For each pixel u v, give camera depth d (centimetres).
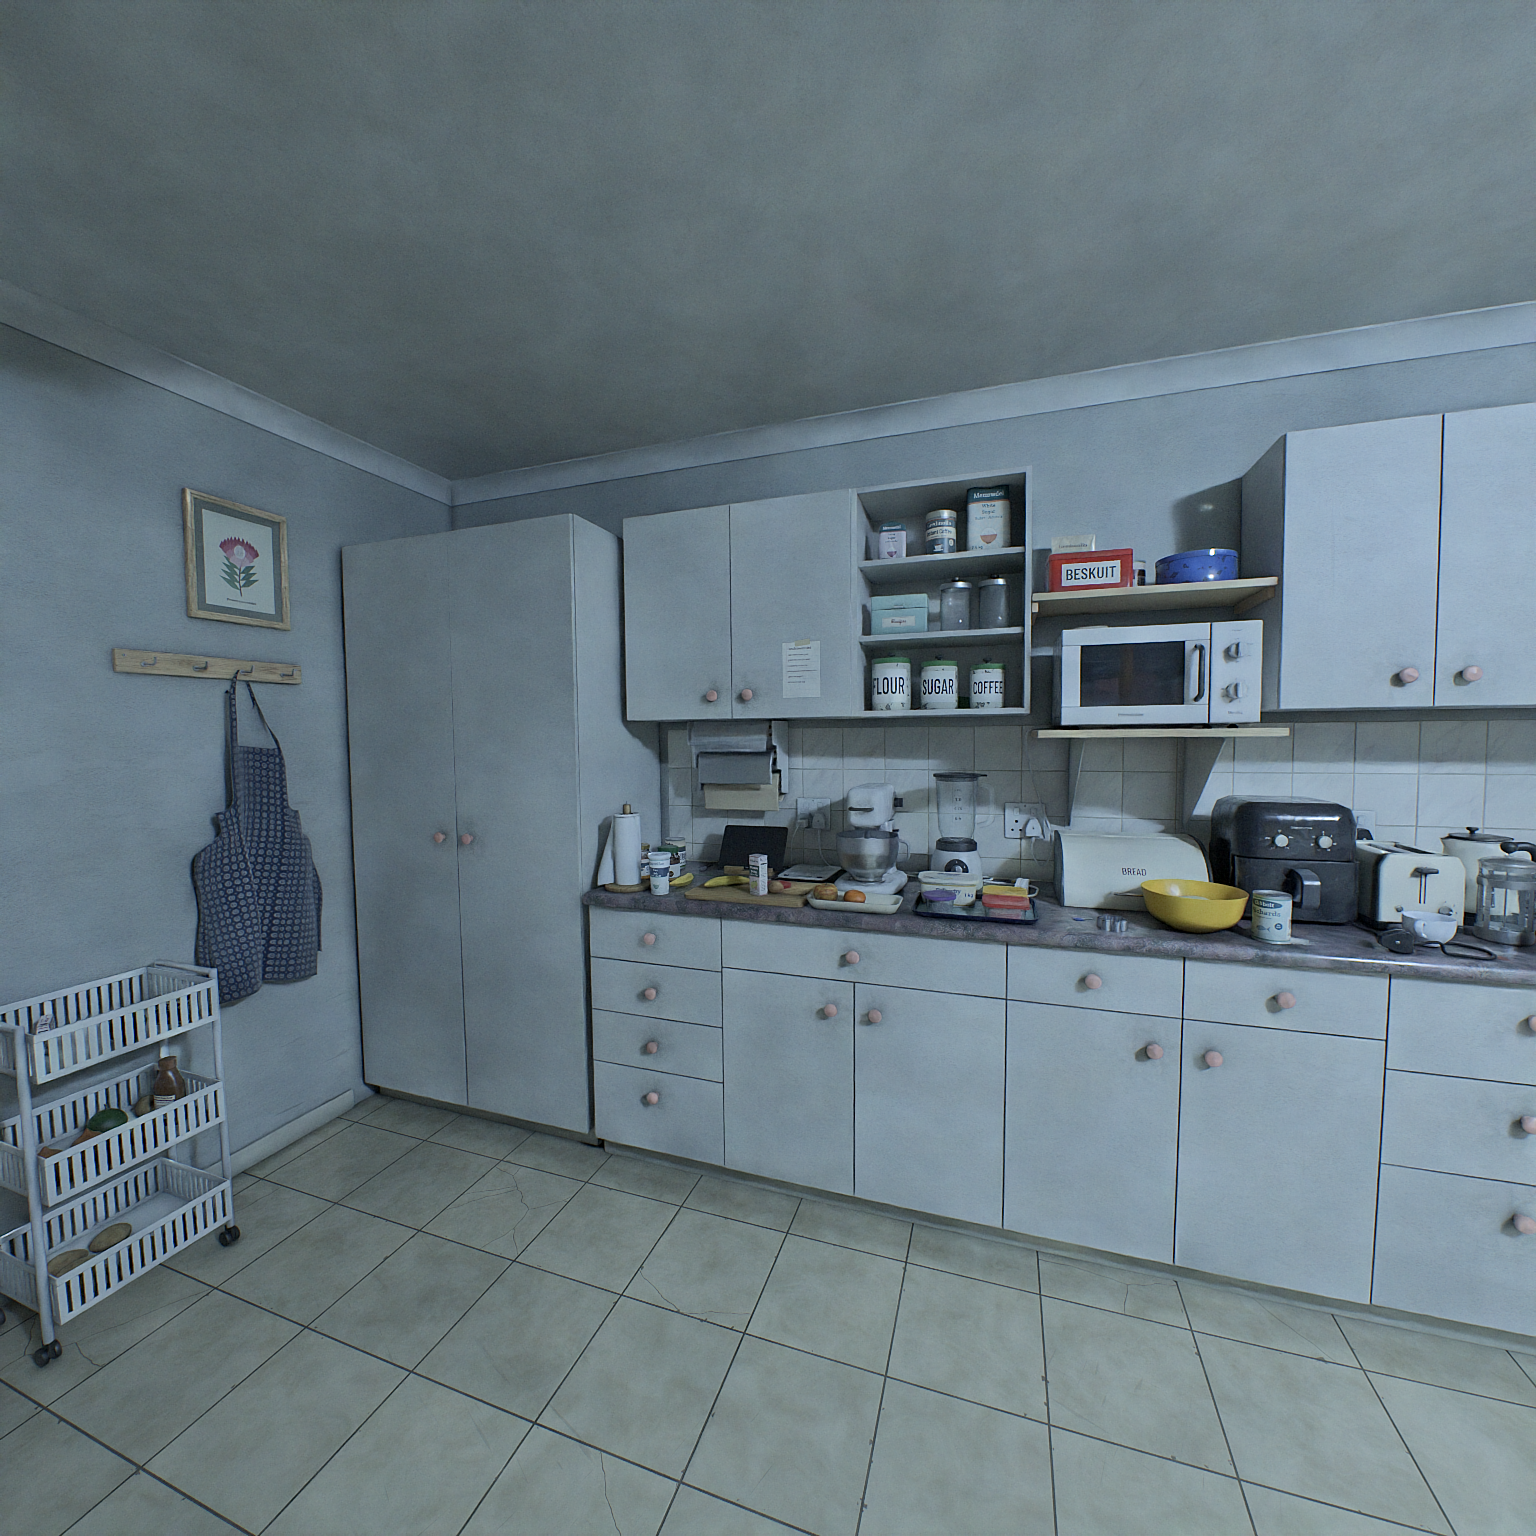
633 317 172.3
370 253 147.4
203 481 198.9
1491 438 150.6
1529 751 175.6
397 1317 156.1
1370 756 187.5
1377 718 186.5
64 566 168.7
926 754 228.9
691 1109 201.8
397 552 229.9
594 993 211.2
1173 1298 159.2
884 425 226.2
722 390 209.9
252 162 122.7
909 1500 117.3
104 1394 136.2
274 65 104.6
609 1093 211.4
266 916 213.4
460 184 129.2
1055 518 211.4
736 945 193.8
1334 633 162.8
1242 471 193.9
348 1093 244.9
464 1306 159.3
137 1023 156.7
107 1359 144.2
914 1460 124.0
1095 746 211.2
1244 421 193.1
